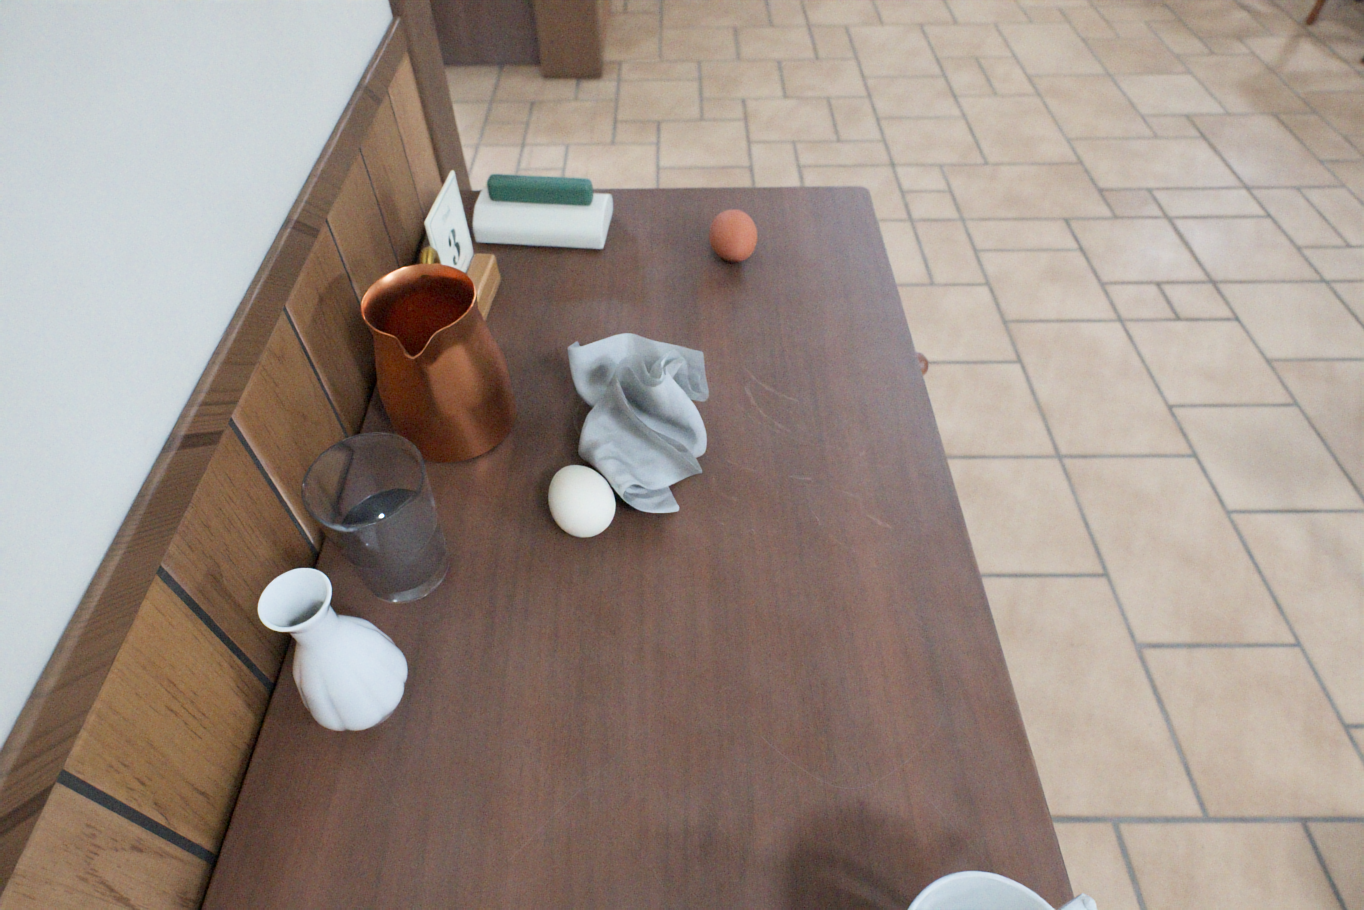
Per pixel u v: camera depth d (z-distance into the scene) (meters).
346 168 0.609
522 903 0.407
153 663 0.384
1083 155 2.385
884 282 0.725
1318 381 1.768
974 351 1.845
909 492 0.571
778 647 0.496
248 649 0.468
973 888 0.354
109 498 0.362
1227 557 1.480
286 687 0.483
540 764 0.451
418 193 0.788
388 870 0.417
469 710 0.472
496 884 0.412
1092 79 2.694
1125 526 1.527
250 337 0.470
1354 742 1.260
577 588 0.524
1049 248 2.094
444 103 0.855
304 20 0.557
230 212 0.463
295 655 0.419
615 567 0.534
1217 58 2.782
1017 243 2.109
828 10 3.086
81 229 0.346
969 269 2.041
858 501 0.567
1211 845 1.165
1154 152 2.390
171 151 0.409
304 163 0.556
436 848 0.424
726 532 0.551
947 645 0.495
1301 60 2.764
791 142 2.460
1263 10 3.032
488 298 0.700
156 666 0.386
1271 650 1.360
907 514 0.559
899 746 0.455
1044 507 1.558
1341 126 2.474
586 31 2.622
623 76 2.754
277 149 0.518
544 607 0.516
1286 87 2.640
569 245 0.756
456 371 0.539
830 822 0.430
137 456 0.381
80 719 0.334
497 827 0.430
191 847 0.415
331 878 0.415
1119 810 1.198
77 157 0.344
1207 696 1.309
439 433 0.566
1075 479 1.602
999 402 1.740
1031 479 1.603
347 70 0.630
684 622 0.508
